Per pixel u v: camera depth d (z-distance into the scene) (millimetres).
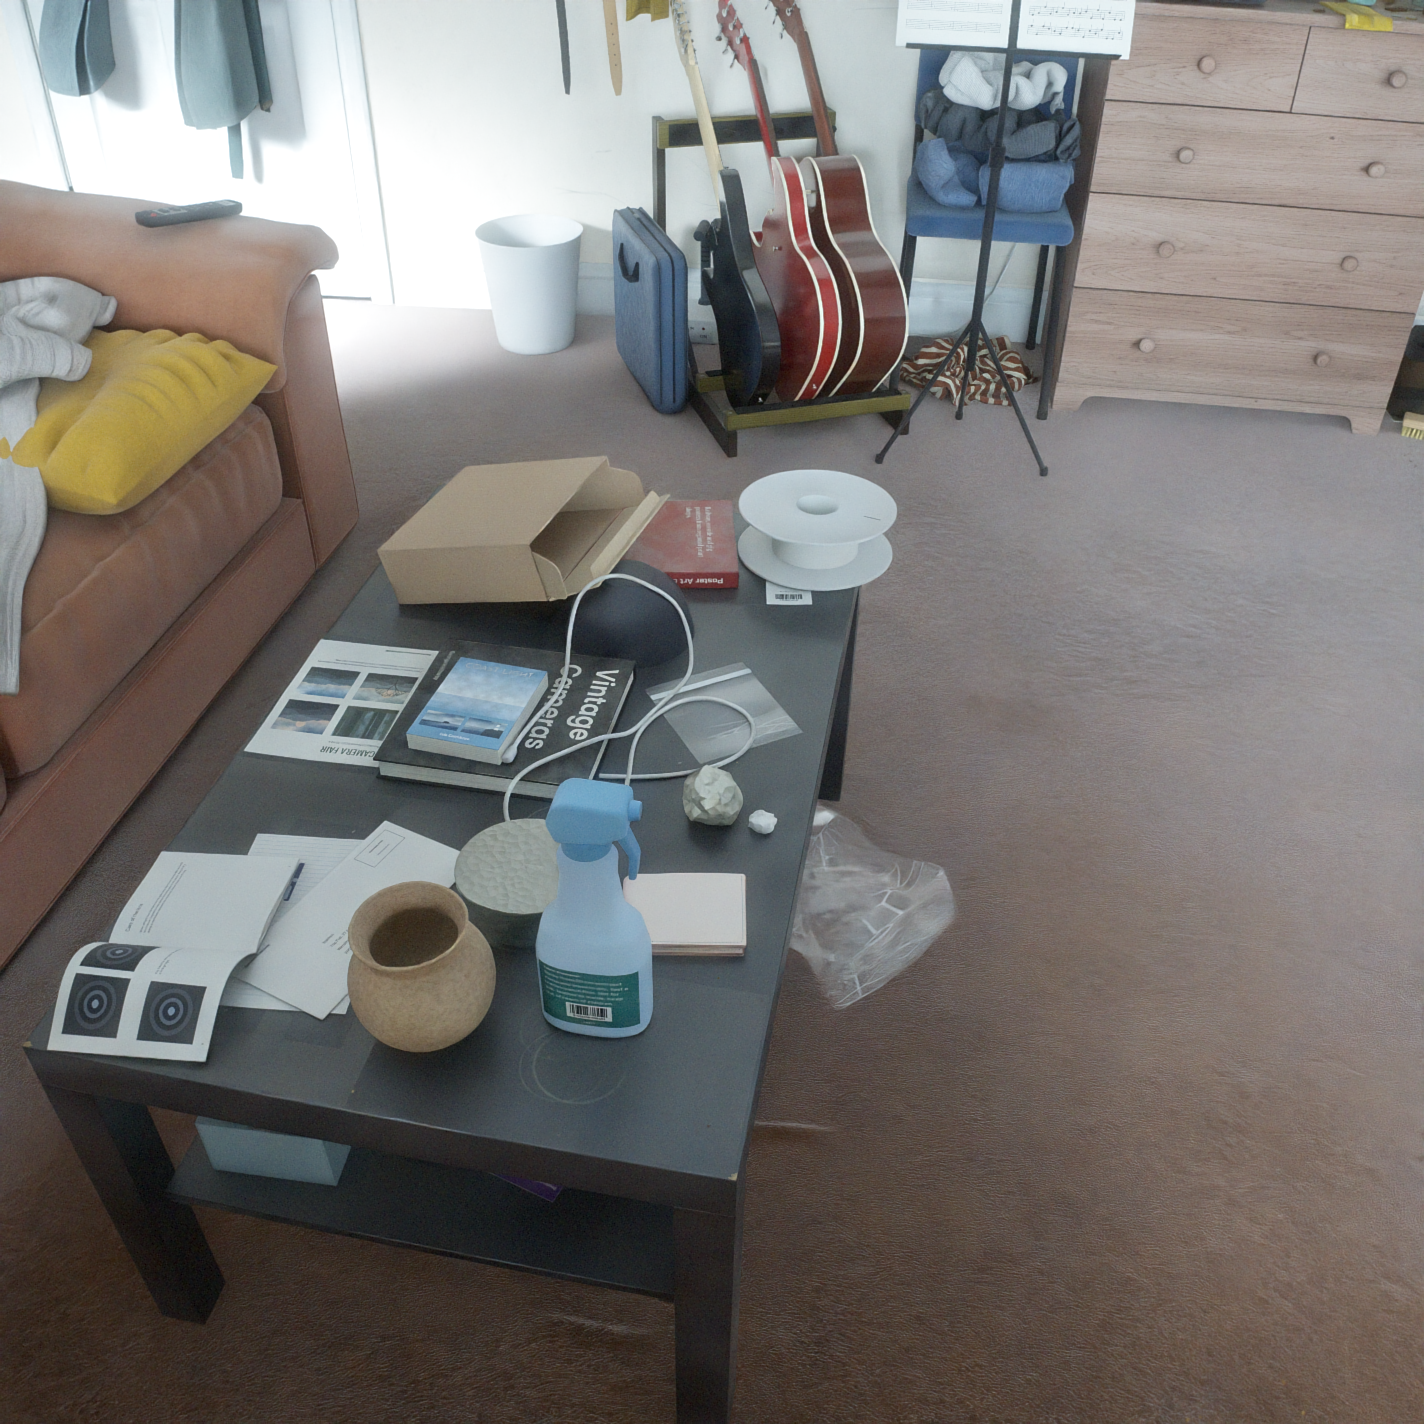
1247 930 1780
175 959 1088
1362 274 2812
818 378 2796
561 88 3213
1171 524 2674
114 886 1819
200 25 3047
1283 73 2593
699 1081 1038
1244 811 1973
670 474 2816
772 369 2726
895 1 2994
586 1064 1049
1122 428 3032
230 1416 1247
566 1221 1193
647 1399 1271
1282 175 2713
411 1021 988
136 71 3316
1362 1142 1509
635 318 3052
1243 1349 1311
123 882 1825
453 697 1358
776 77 3133
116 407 1766
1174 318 2932
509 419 3025
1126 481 2820
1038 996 1686
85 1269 1365
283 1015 1083
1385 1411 1258
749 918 1179
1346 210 2748
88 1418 1239
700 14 3067
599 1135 997
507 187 3382
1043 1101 1557
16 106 3403
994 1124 1530
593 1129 1001
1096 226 2833
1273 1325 1332
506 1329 1326
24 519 1715
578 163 3321
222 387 1918
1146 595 2457
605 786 947
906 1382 1286
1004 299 3376
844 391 2894
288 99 3319
